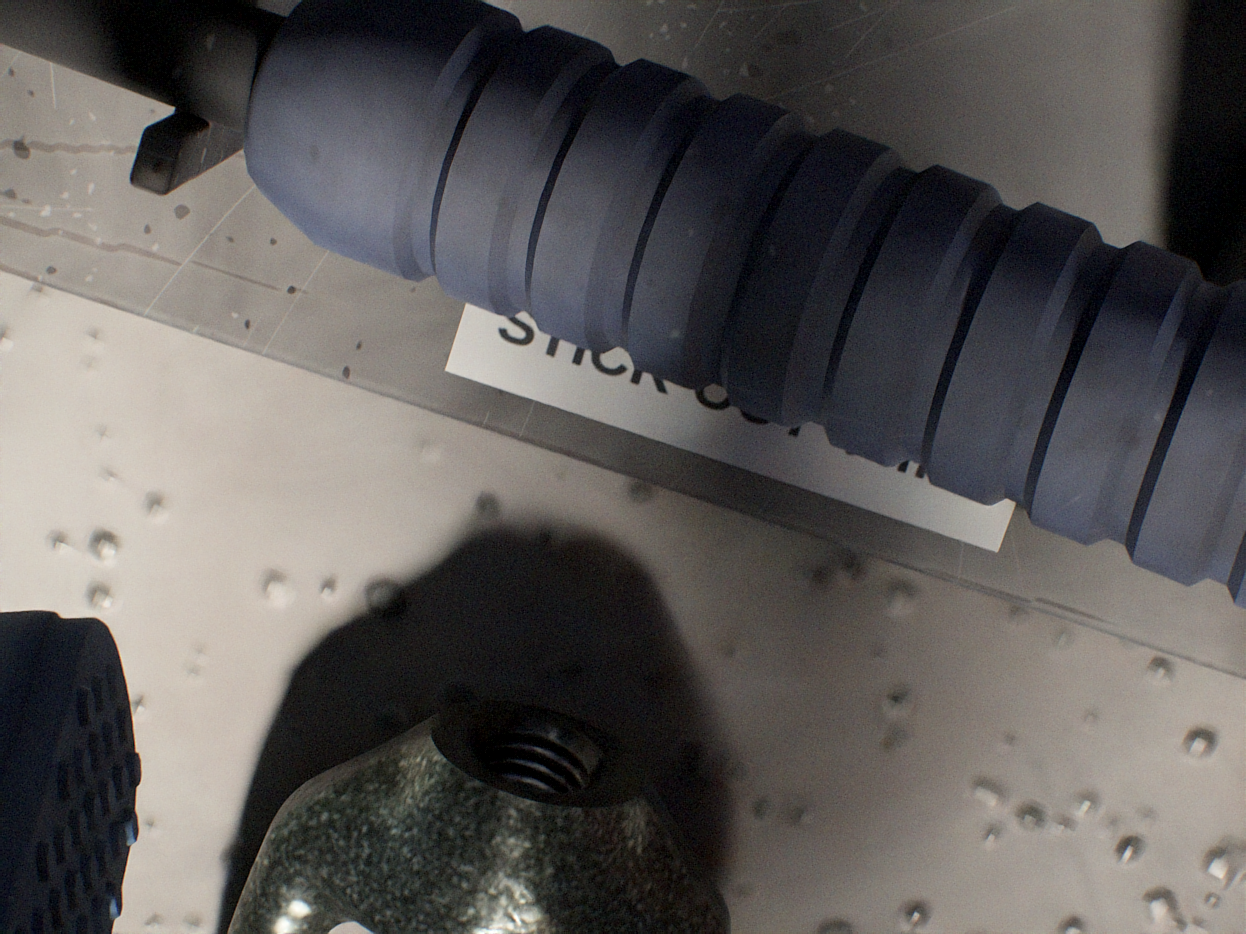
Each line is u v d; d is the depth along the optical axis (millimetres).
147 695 360
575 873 329
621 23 325
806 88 326
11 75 331
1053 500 223
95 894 199
